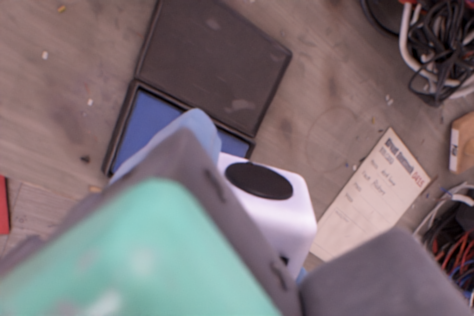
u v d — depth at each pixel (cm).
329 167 43.2
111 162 31.9
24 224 123.2
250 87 34.7
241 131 35.8
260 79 34.7
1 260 5.8
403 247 5.4
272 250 6.1
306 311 5.7
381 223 51.1
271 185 11.1
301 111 38.3
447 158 50.2
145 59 30.2
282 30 33.6
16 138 29.6
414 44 37.4
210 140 9.9
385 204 49.5
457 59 35.9
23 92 28.3
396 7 36.8
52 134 30.4
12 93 28.1
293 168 41.3
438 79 37.1
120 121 31.0
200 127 9.8
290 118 38.2
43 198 121.5
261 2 31.8
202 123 10.2
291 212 10.7
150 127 31.9
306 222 10.7
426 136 46.8
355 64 38.1
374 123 42.6
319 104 38.7
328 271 5.9
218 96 33.9
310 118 39.1
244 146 36.2
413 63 37.0
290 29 33.8
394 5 36.6
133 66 30.3
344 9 34.9
